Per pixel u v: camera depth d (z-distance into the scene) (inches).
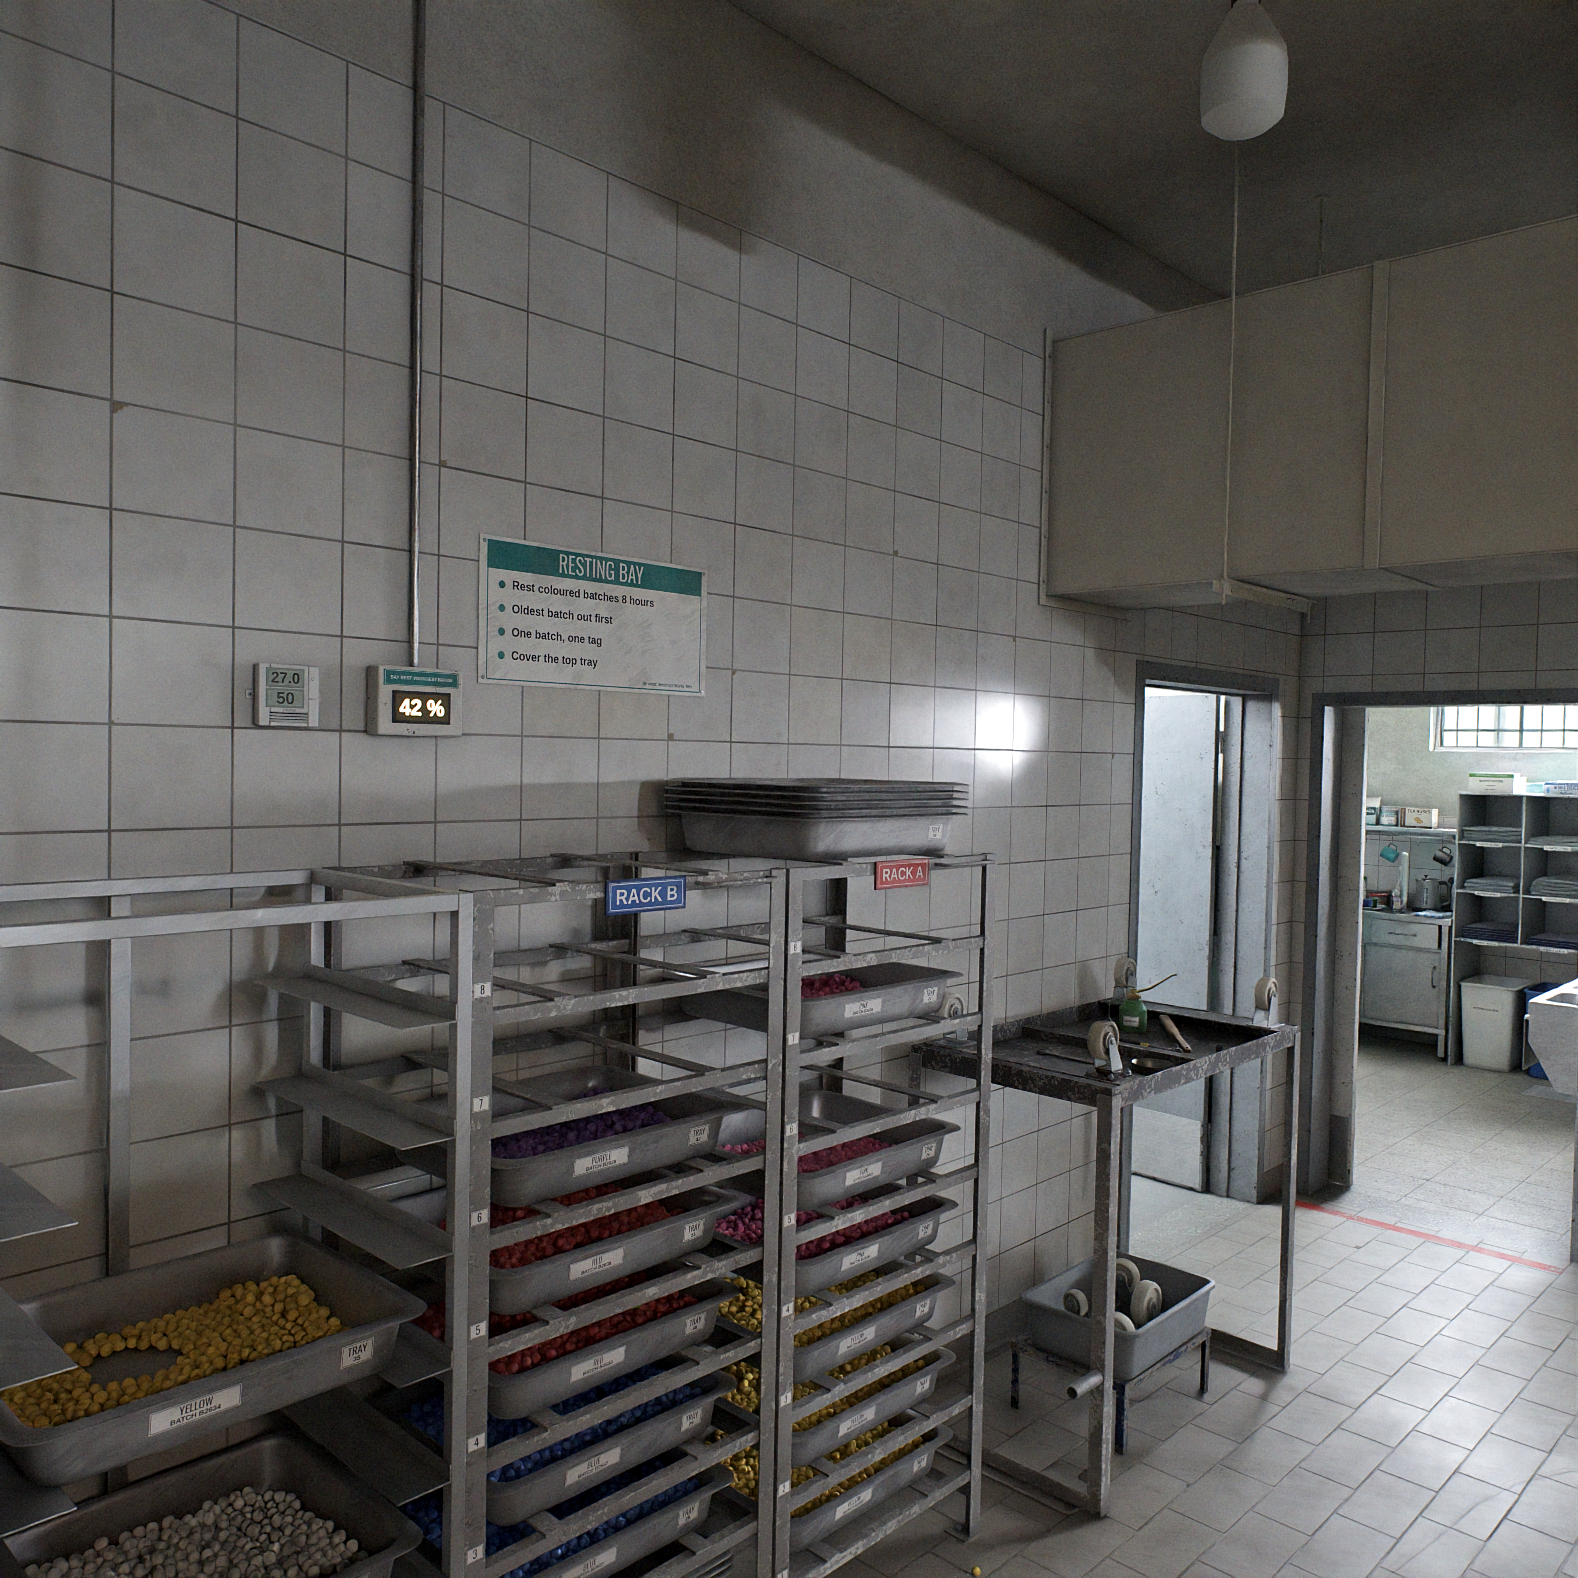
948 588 146.01
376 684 94.38
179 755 85.96
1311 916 215.66
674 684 116.90
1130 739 176.78
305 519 91.62
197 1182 87.82
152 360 83.84
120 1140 81.01
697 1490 95.79
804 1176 102.99
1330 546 135.57
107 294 81.76
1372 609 208.59
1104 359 153.90
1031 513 157.48
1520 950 321.09
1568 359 120.13
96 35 80.77
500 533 103.27
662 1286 90.98
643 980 115.68
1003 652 154.25
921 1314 115.75
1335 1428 140.59
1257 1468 132.21
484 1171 79.83
